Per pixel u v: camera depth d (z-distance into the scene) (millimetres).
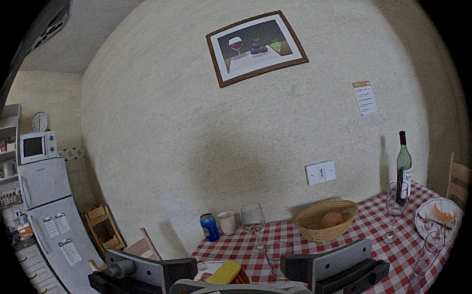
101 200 1198
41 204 365
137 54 776
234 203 681
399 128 385
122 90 851
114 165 975
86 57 973
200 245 564
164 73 715
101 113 988
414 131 341
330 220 406
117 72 866
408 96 329
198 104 673
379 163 448
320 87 503
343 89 470
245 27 543
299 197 586
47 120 707
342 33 412
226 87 622
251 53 558
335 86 480
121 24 843
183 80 682
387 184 436
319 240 389
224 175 677
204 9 592
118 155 935
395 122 392
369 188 475
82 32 595
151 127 782
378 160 449
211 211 726
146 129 798
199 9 600
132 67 800
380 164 446
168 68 703
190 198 755
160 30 696
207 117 667
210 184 706
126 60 820
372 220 337
